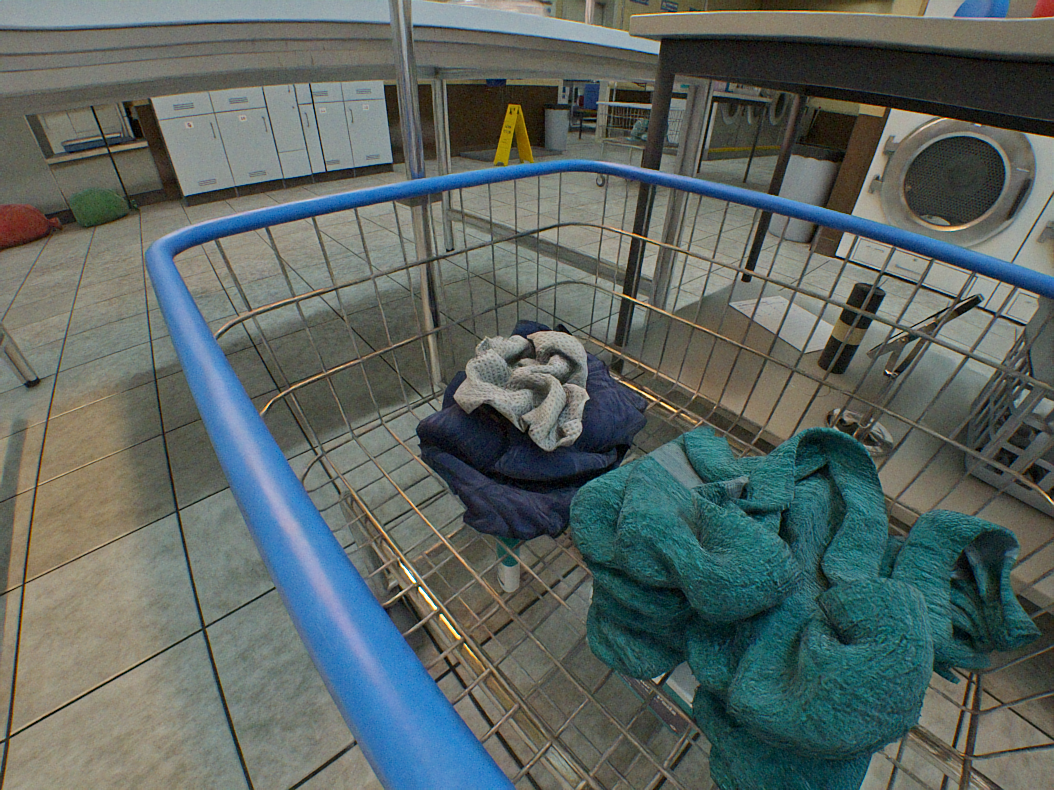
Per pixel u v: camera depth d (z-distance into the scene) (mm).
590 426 442
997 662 621
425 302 550
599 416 444
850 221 390
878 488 333
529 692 304
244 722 565
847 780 243
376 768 68
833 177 2272
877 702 199
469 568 382
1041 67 334
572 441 398
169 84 1110
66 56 309
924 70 406
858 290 804
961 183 2122
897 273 2095
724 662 273
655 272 1292
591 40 669
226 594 723
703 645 288
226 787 498
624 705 609
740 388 853
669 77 642
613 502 339
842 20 418
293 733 561
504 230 1746
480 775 65
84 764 493
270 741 550
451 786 62
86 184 2864
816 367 925
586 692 302
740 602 252
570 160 573
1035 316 663
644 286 1345
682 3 5833
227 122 2951
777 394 839
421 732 68
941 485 644
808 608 278
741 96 3309
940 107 784
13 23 269
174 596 710
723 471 363
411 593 374
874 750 219
